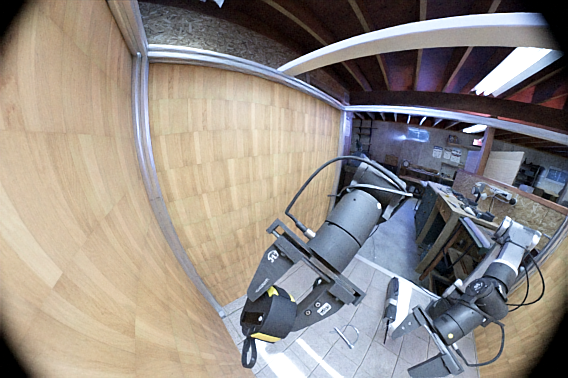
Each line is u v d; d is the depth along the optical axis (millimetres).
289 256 126
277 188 343
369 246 1452
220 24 510
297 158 360
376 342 188
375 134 3795
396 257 1180
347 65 1076
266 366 172
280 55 897
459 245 673
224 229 271
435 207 1063
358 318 277
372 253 1330
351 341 213
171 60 110
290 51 938
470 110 570
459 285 144
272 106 260
